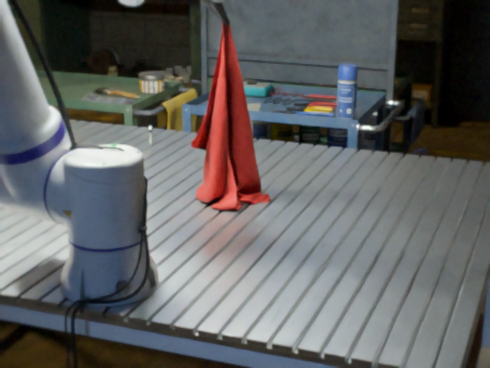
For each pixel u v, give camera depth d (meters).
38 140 1.707
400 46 6.517
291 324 1.651
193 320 1.665
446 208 2.301
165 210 2.242
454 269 1.896
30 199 1.763
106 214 1.678
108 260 1.708
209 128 2.271
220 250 2.000
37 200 1.751
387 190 2.401
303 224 2.151
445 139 5.964
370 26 3.365
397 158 2.693
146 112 3.183
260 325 1.647
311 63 3.478
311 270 1.888
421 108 3.663
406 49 6.507
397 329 1.634
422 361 1.522
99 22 7.348
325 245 2.023
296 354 1.572
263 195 2.314
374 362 1.542
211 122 2.256
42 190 1.736
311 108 3.152
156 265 1.914
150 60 7.285
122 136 2.939
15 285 1.810
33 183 1.747
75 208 1.691
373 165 2.622
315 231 2.107
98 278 1.711
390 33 3.328
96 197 1.666
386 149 3.471
